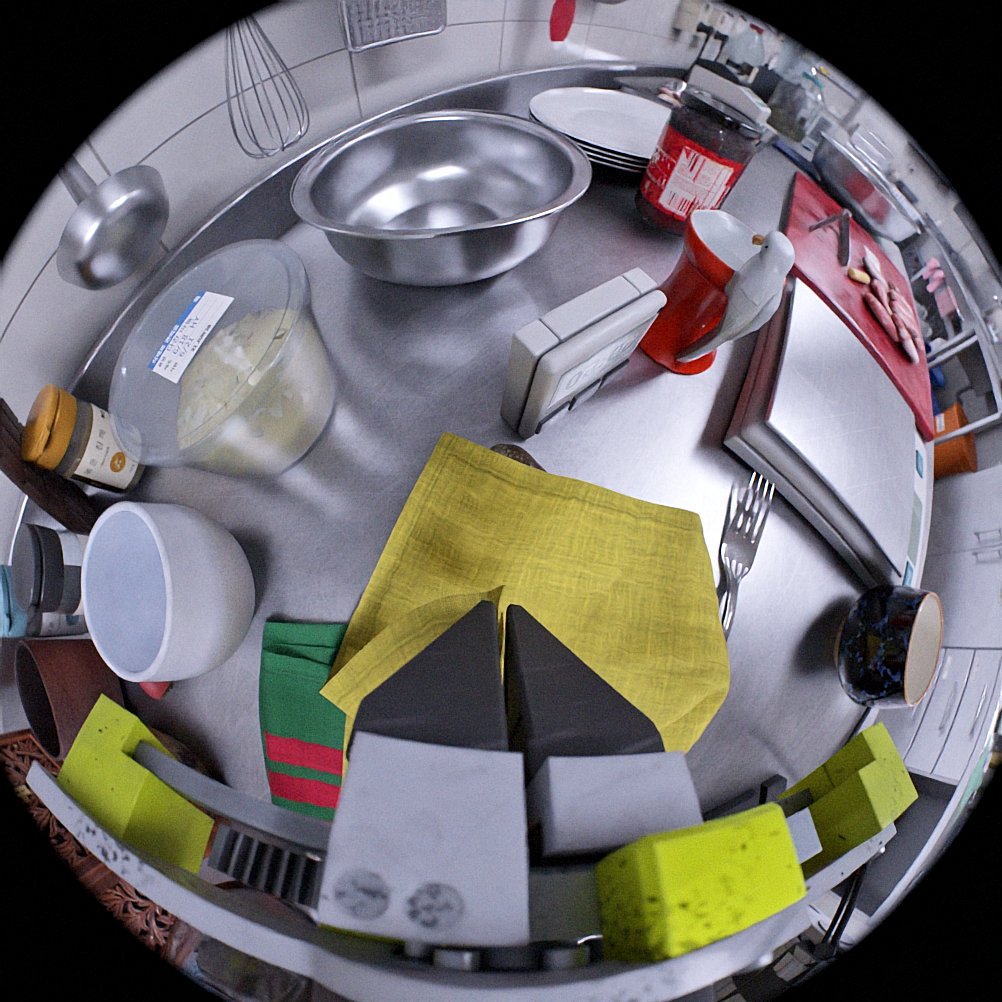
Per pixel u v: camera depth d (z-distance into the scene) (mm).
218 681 165
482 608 103
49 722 88
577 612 181
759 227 259
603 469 198
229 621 130
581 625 177
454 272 173
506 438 197
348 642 166
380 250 153
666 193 195
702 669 152
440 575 180
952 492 780
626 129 243
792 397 170
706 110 111
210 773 152
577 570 187
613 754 54
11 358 63
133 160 63
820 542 202
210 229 156
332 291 208
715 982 53
